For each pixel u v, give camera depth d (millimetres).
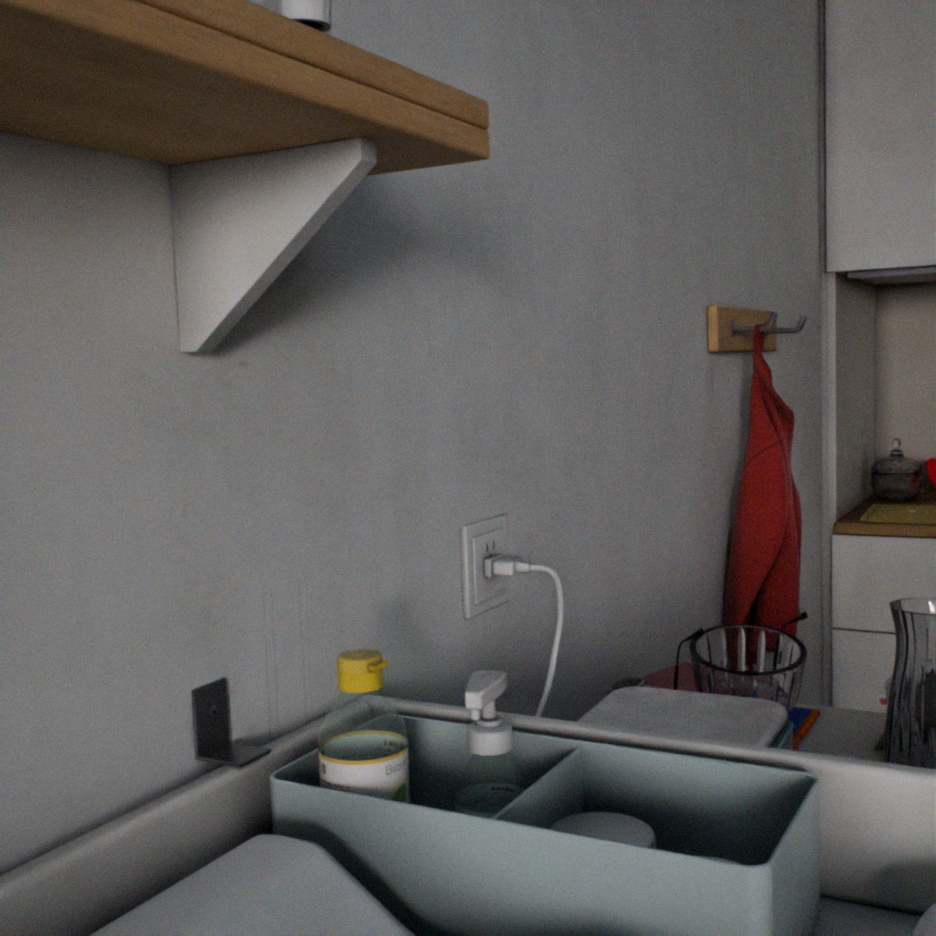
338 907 569
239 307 661
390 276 891
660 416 1484
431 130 621
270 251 640
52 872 554
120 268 638
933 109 2258
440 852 607
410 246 918
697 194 1617
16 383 576
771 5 1994
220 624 718
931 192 2275
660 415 1484
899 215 2308
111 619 636
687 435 1590
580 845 566
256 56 488
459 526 998
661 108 1470
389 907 627
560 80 1180
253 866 573
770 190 2006
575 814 679
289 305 777
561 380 1194
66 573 607
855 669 2439
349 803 633
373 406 872
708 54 1655
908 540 2361
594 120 1266
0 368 568
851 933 625
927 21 2248
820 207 2406
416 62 922
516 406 1098
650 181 1436
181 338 678
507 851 586
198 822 647
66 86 481
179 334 679
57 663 602
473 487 1021
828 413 2433
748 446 1707
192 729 696
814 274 2360
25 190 580
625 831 652
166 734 676
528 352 1120
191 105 522
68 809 610
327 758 658
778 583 1690
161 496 670
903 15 2268
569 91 1202
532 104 1120
